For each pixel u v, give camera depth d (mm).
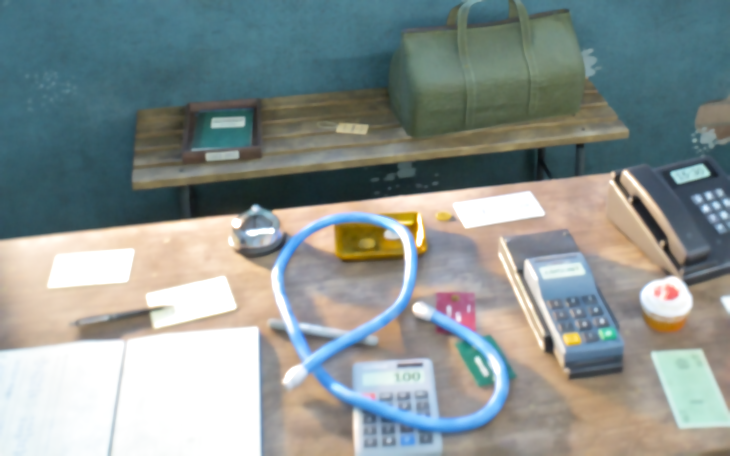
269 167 2709
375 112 2983
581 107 3022
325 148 2810
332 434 1271
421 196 1739
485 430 1278
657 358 1391
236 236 1587
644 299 1445
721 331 1443
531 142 2841
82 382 1329
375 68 3103
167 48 2945
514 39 2896
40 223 3075
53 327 1442
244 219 1595
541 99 2899
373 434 1251
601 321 1393
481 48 2865
